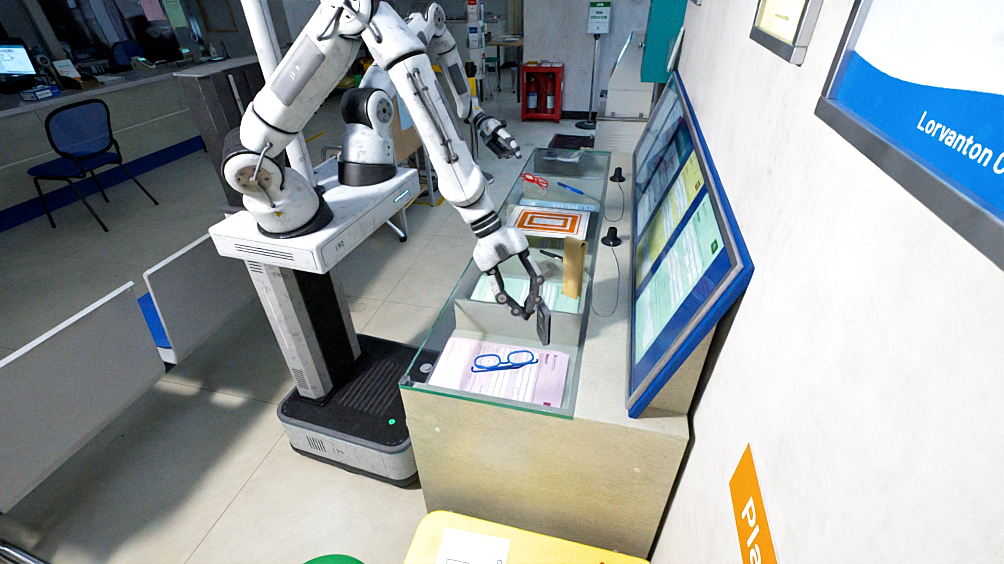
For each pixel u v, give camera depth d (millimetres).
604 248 1308
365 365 1779
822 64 467
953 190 249
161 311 1463
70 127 3066
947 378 254
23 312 2564
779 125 569
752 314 581
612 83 2235
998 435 219
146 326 1423
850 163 387
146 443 1813
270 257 1080
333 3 743
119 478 1688
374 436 1504
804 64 514
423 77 779
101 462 1746
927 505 257
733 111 809
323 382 1605
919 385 275
